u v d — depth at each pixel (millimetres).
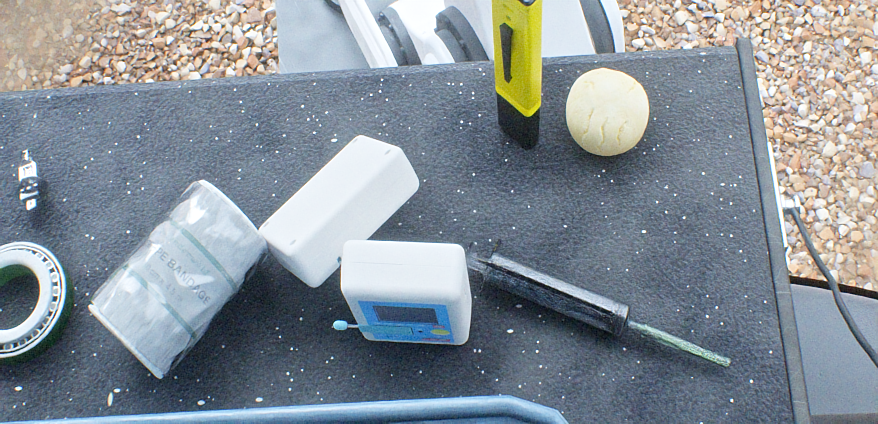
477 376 648
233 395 653
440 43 1024
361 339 662
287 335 667
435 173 706
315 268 625
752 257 667
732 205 682
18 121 745
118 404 656
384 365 654
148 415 292
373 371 653
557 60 737
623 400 635
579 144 692
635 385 639
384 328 632
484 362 651
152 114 739
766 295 656
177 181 716
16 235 708
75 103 747
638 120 678
